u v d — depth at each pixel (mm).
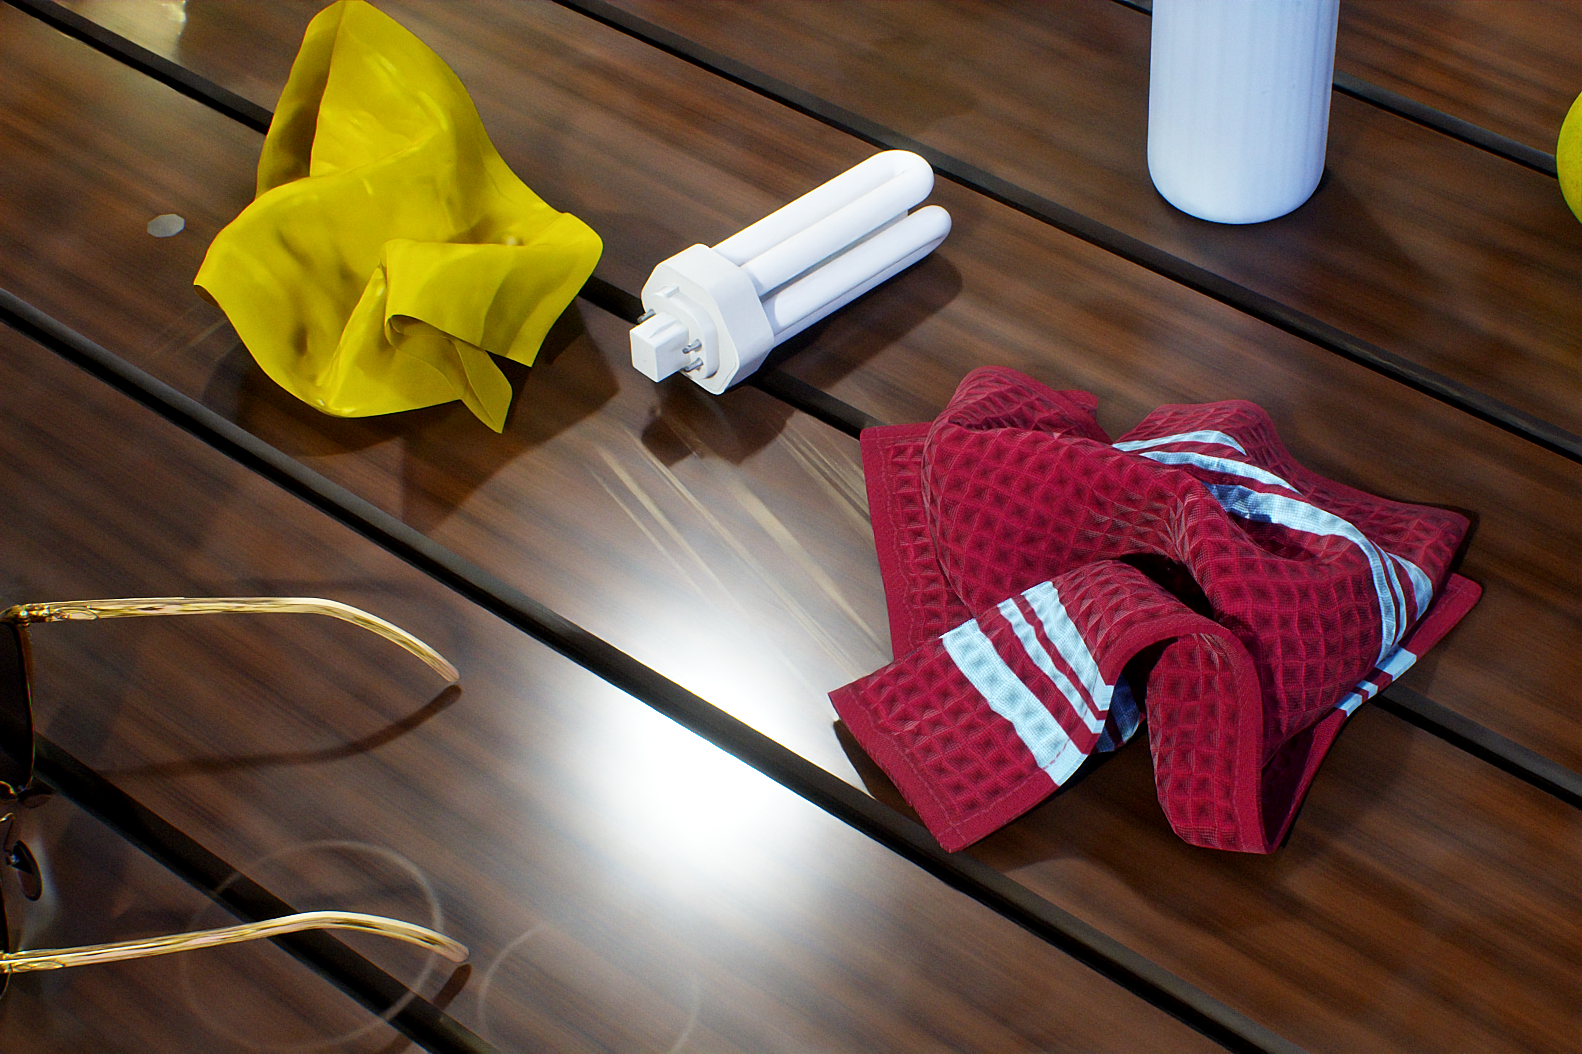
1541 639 860
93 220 1028
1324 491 898
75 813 826
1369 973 772
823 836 812
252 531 909
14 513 918
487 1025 768
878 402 945
